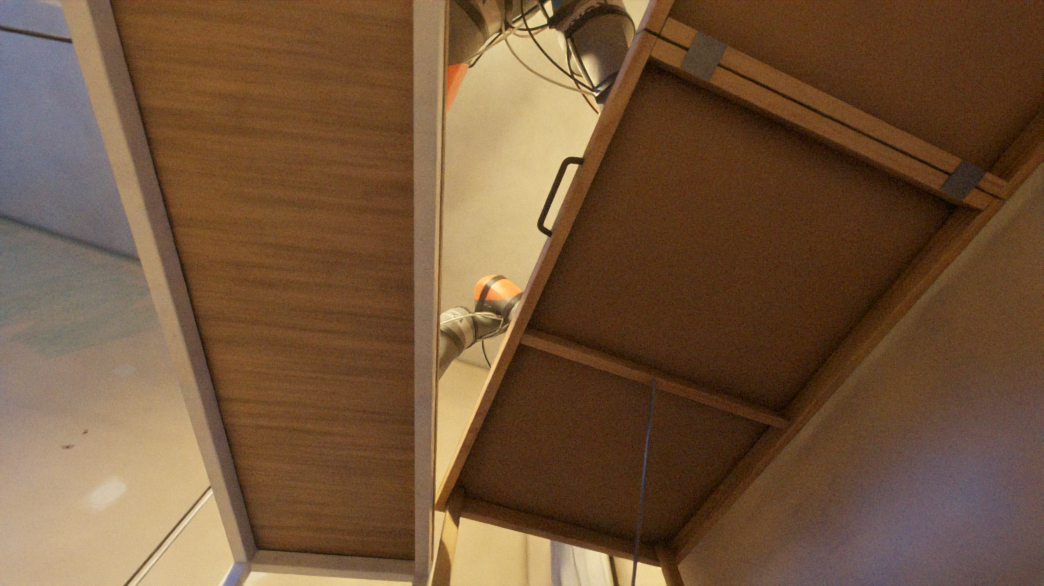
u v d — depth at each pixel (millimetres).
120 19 375
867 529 533
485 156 2120
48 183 2190
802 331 606
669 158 502
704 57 426
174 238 465
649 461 722
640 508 530
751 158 501
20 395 1458
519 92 1991
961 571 437
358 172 433
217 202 447
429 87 373
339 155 426
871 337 574
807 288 576
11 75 1970
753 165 505
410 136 417
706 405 668
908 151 466
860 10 436
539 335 593
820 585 564
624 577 985
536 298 549
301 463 618
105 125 389
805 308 590
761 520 685
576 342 617
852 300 584
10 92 2002
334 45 383
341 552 710
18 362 1563
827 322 600
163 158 428
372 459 614
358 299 498
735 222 536
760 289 577
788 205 526
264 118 411
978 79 463
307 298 498
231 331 518
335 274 484
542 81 1970
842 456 595
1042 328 441
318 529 684
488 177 2166
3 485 1212
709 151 498
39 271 2014
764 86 442
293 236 464
